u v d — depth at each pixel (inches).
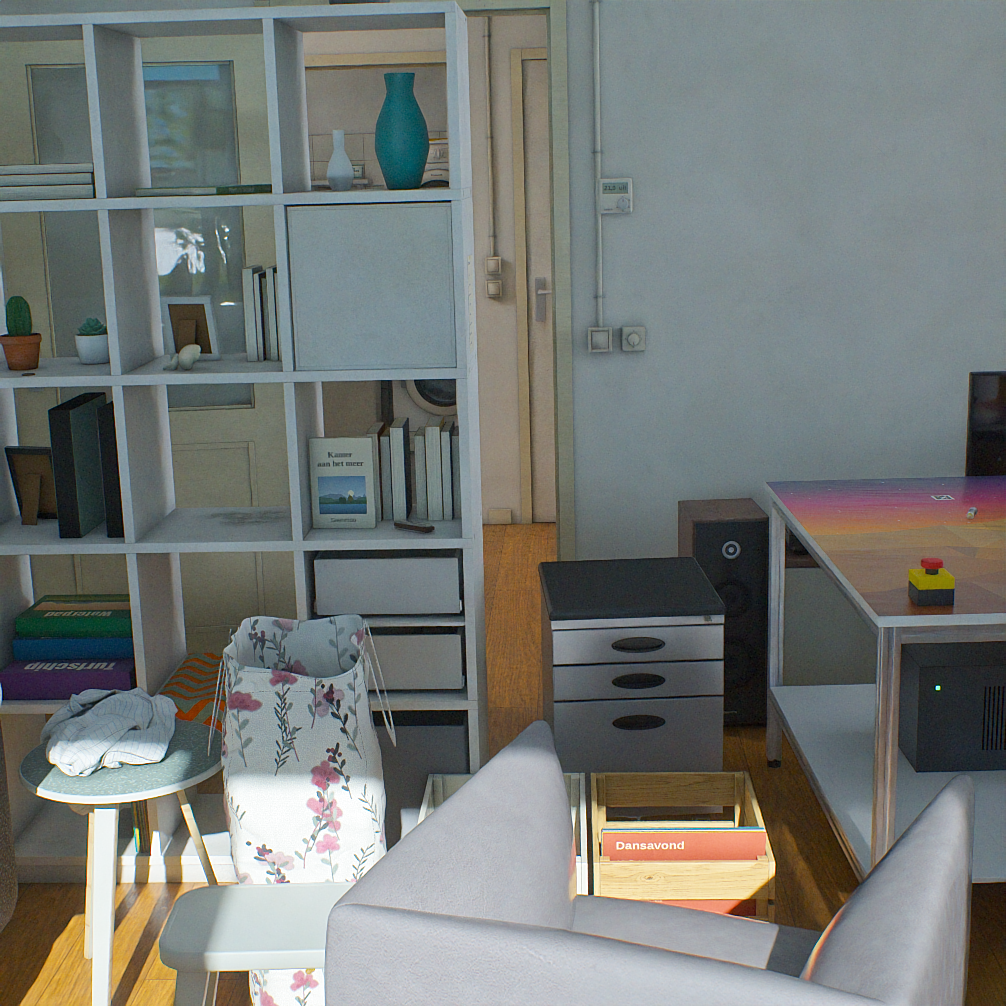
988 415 168.59
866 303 176.30
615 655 139.27
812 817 147.16
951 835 77.93
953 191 173.07
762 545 166.25
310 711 106.31
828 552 126.18
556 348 180.75
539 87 254.67
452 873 77.17
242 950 99.07
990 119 171.15
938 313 176.17
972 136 171.65
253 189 128.84
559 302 177.42
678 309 177.44
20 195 126.77
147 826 136.45
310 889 107.41
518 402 266.62
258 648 118.69
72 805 122.67
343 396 348.39
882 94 171.09
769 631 156.60
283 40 124.09
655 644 139.67
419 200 122.41
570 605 140.02
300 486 128.51
